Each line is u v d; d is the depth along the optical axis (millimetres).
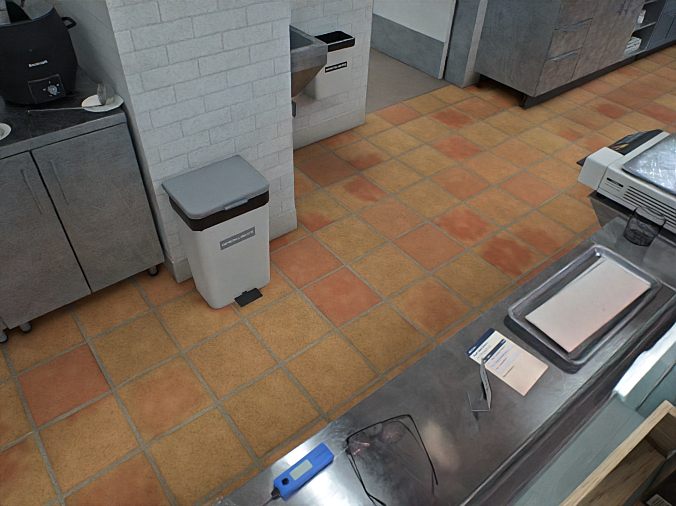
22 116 1803
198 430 1890
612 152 1538
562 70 3866
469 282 2519
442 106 3940
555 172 3297
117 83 1857
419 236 2768
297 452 919
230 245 2123
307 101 3230
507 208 2986
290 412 1959
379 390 1022
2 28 1647
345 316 2328
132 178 2027
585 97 4169
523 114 3893
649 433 572
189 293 2401
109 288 2404
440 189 3105
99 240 2089
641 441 580
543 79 3756
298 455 915
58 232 1952
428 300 2420
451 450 932
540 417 988
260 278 2389
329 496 863
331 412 1967
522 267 2614
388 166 3276
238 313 2321
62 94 1850
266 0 1914
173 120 1950
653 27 4545
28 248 1909
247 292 2364
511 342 1123
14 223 1821
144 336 2203
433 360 1081
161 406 1957
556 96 4159
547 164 3366
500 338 1130
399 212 2920
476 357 1089
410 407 996
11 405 1932
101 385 2015
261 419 1932
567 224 2894
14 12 1847
